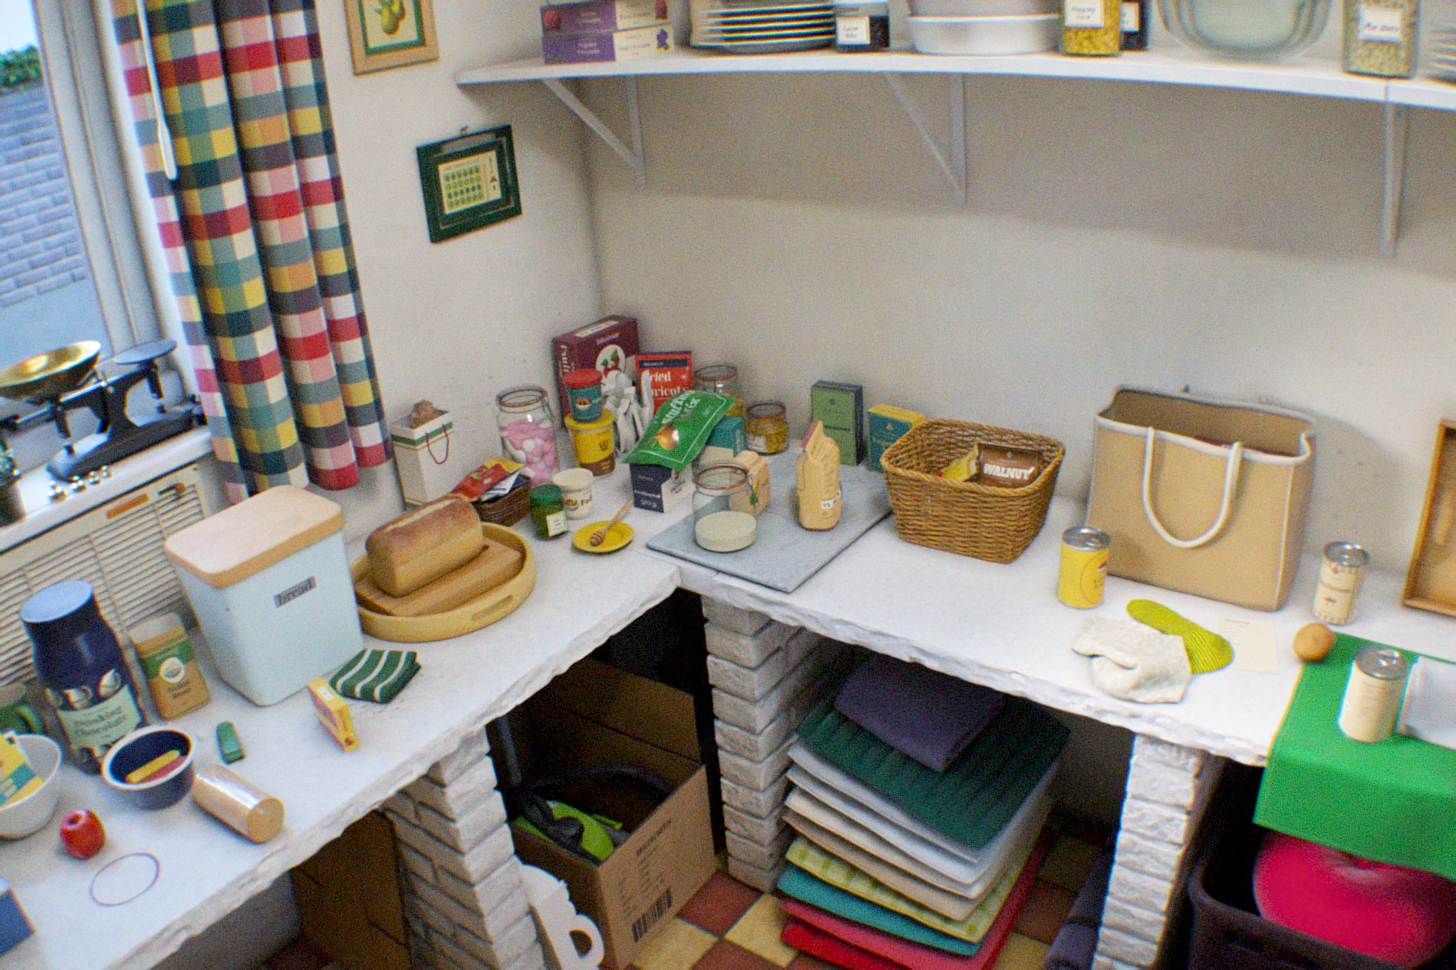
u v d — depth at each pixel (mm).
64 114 1686
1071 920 1944
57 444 1765
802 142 2058
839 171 2036
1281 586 1581
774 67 1638
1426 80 1181
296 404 1861
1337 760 1288
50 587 1457
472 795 1664
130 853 1328
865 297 2117
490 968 1823
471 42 2077
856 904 1987
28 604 1417
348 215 1948
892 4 1827
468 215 2167
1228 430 1725
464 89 2093
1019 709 2073
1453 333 1467
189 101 1514
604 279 2519
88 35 1670
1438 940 1359
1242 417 1701
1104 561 1647
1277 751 1333
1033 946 2004
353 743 1514
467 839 1670
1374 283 1519
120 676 1469
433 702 1608
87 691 1422
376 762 1487
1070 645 1597
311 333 1777
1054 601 1708
